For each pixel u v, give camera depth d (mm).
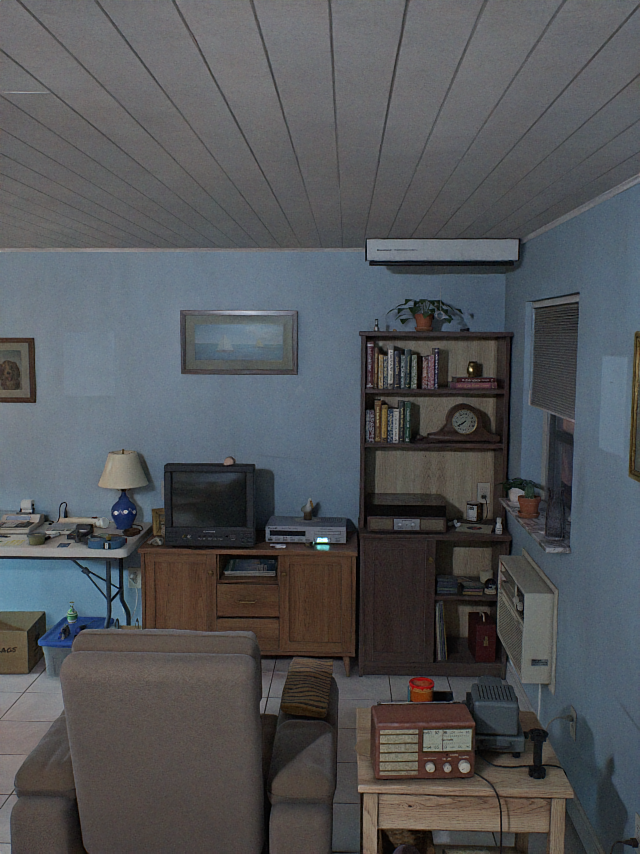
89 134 1999
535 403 4018
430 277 4608
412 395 4659
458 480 4700
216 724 2088
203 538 4342
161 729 2101
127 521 4581
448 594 4422
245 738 2104
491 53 1414
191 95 1670
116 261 4668
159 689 2056
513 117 1827
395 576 4378
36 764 2299
